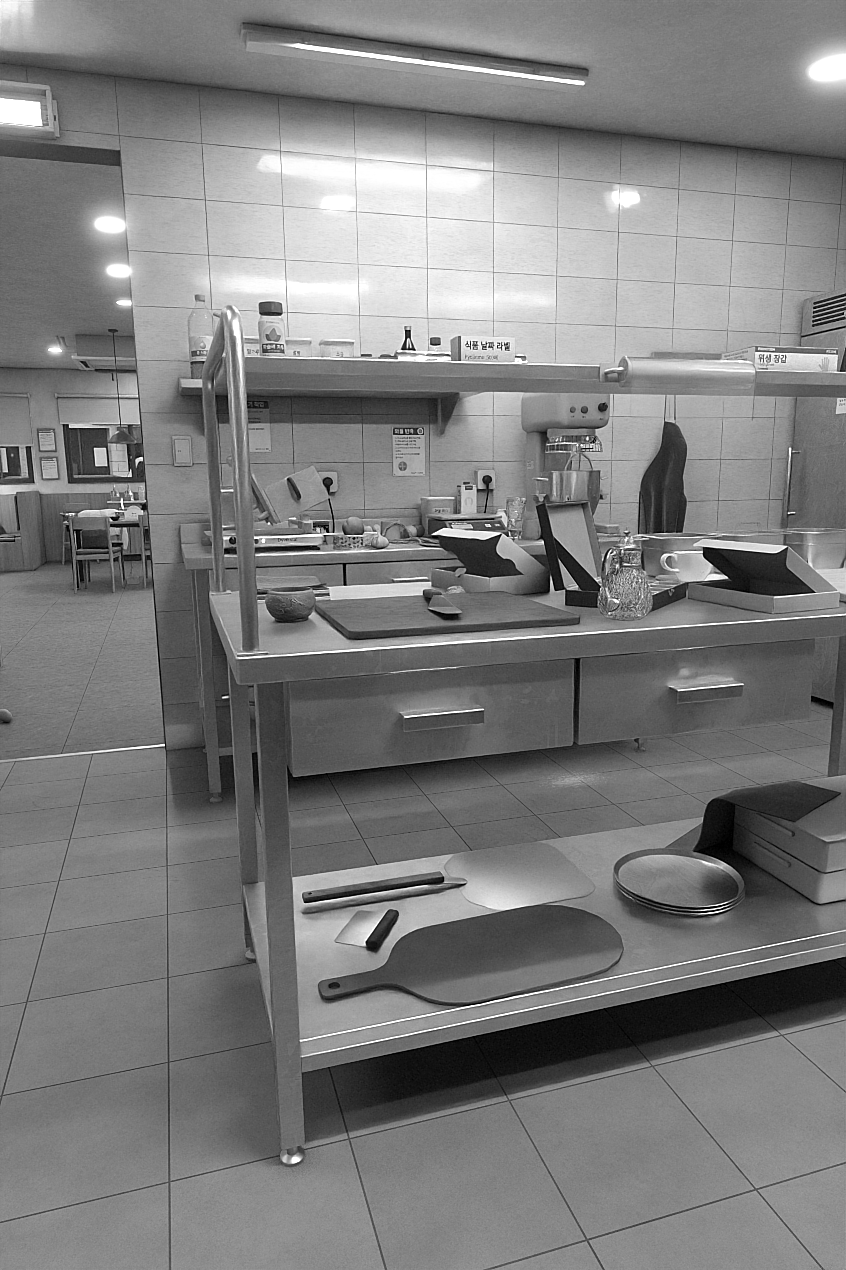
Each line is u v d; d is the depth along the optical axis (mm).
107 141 3101
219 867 2477
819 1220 1276
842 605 1558
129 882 2392
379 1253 1232
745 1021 1743
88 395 12161
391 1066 1625
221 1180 1365
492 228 3569
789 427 4175
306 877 1977
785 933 1705
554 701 1341
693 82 3189
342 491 3589
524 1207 1306
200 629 2856
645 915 1783
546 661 1324
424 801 2962
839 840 1785
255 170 3263
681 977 1561
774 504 4232
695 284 3887
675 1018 1756
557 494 3387
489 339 1696
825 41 2901
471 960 1610
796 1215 1285
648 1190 1334
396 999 1507
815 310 3946
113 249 5986
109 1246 1250
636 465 3969
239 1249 1242
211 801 2983
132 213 3168
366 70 3058
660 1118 1483
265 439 3456
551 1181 1354
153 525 3393
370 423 3571
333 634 1339
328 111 3300
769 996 1825
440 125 3432
